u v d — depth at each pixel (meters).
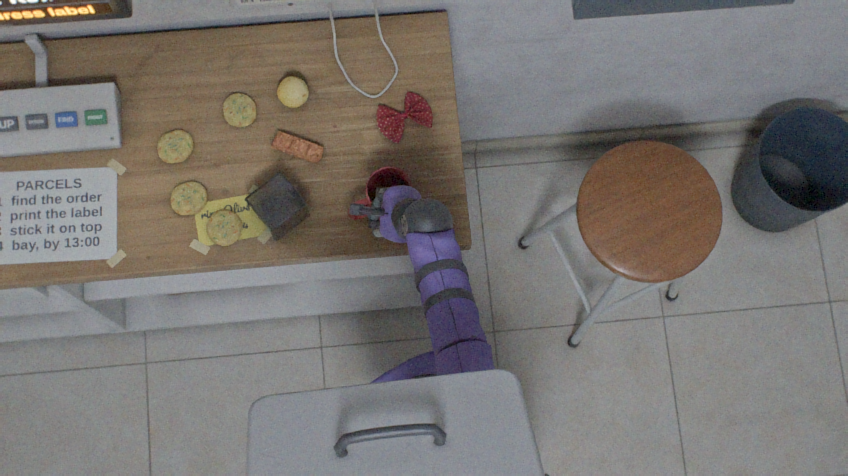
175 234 1.940
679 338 2.847
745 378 2.830
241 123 1.980
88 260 1.924
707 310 2.866
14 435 2.731
